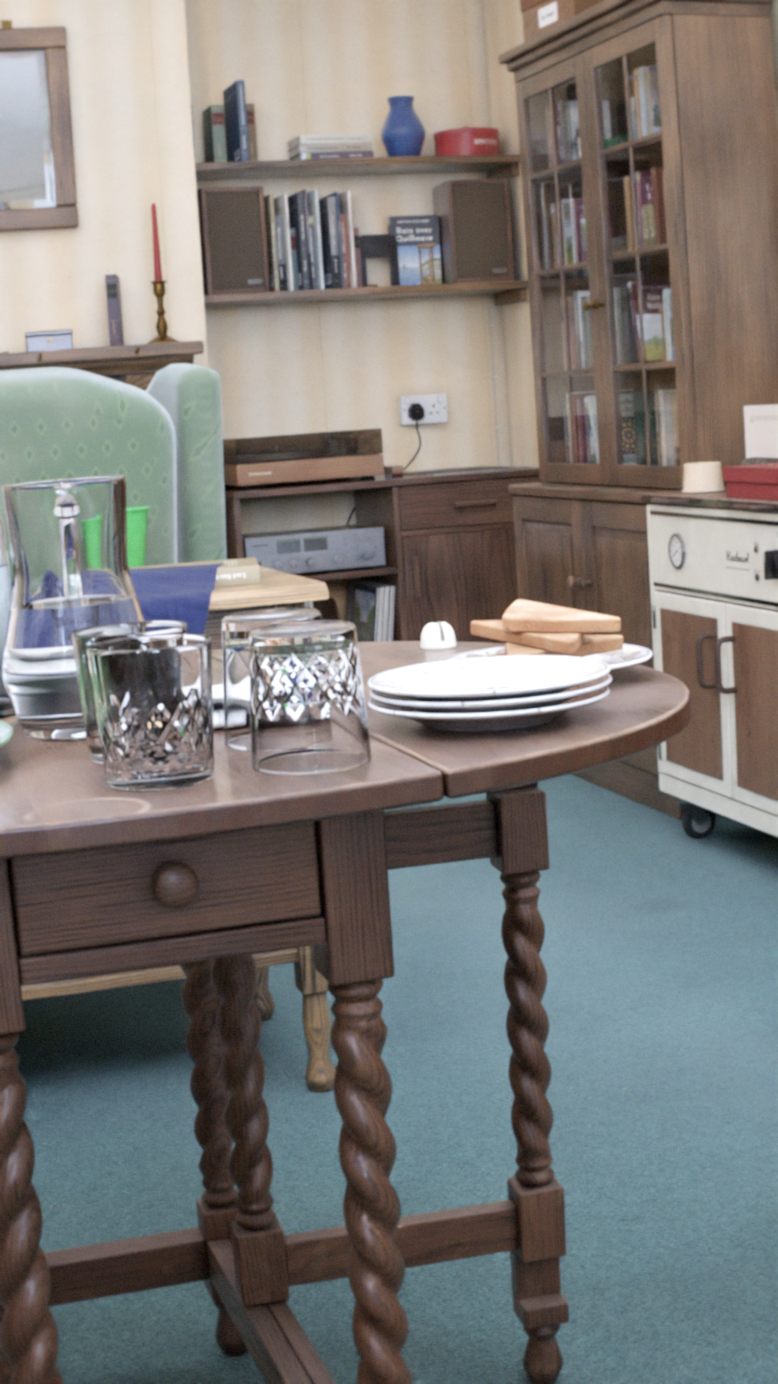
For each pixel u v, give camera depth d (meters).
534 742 1.294
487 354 5.946
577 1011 2.994
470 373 5.939
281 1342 1.676
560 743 1.284
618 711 1.397
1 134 5.059
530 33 4.711
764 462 3.788
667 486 4.287
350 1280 1.338
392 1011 3.058
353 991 1.291
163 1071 2.839
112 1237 2.254
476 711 1.330
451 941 3.435
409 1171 2.405
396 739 1.339
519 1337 1.942
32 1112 2.694
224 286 5.450
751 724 3.633
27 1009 3.184
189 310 5.296
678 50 4.021
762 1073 2.658
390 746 1.331
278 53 5.618
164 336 5.156
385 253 5.684
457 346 5.914
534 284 4.893
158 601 2.516
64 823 1.137
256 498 5.796
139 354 5.053
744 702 3.651
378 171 5.674
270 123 5.642
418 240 5.736
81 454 2.895
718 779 3.802
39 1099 2.746
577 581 4.577
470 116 5.820
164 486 2.959
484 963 3.287
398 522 5.500
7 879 1.207
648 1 4.025
